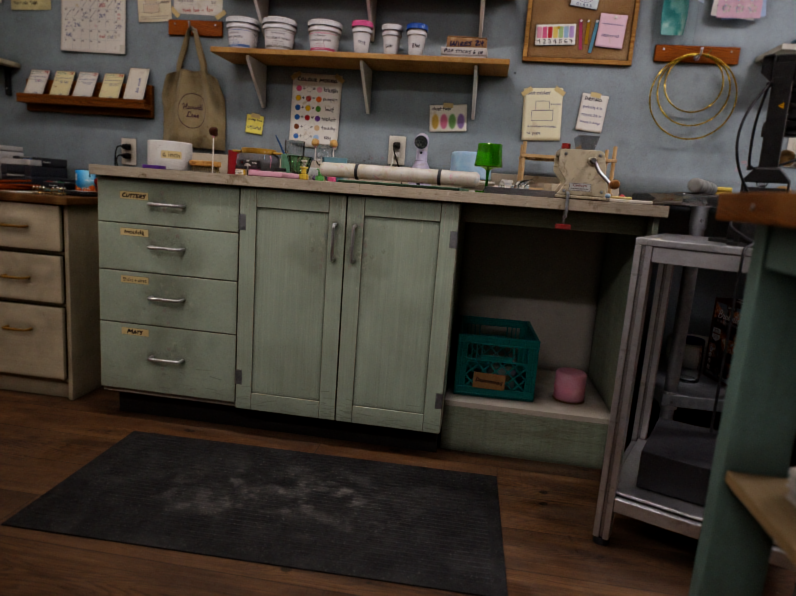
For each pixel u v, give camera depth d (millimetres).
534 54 2288
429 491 1732
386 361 1895
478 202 1741
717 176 2274
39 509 1499
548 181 2351
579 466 1981
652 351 1828
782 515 745
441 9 2320
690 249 1338
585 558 1470
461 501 1689
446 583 1331
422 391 1894
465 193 1742
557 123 2325
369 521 1553
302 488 1698
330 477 1774
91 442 1894
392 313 1865
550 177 2348
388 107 2414
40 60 2603
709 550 890
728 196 832
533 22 2269
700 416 2425
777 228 785
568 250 2371
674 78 2238
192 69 2509
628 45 2234
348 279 1862
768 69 1398
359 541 1464
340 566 1363
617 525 1633
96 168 1903
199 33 2466
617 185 1594
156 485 1654
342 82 2422
